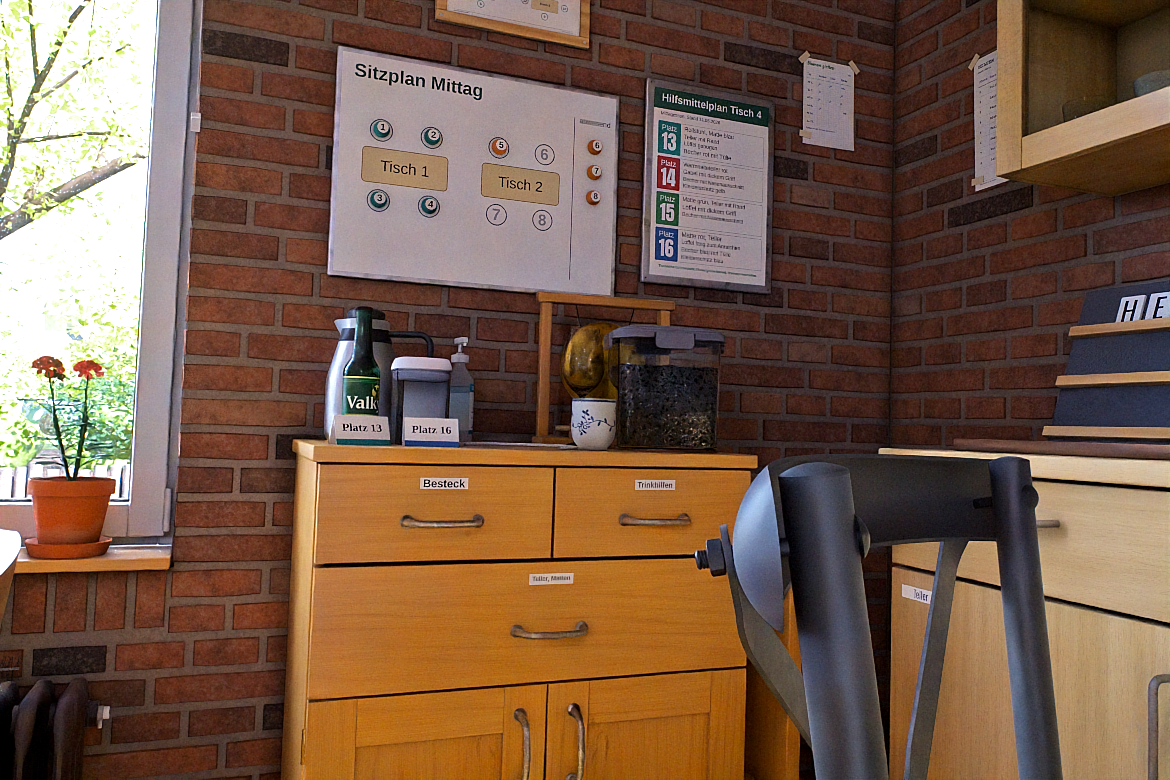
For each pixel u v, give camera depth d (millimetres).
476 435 1844
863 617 351
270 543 1686
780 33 2152
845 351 2188
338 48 1755
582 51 1960
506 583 1421
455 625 1388
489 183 1857
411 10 1824
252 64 1710
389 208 1779
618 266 1976
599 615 1477
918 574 1447
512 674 1419
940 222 2103
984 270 1976
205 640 1641
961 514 685
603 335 1833
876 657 2187
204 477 1649
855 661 347
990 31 1990
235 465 1672
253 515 1677
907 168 2221
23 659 1536
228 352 1672
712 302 2060
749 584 335
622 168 1984
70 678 1561
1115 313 1575
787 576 437
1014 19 1563
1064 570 1199
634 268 1990
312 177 1740
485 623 1406
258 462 1687
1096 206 1725
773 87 2138
